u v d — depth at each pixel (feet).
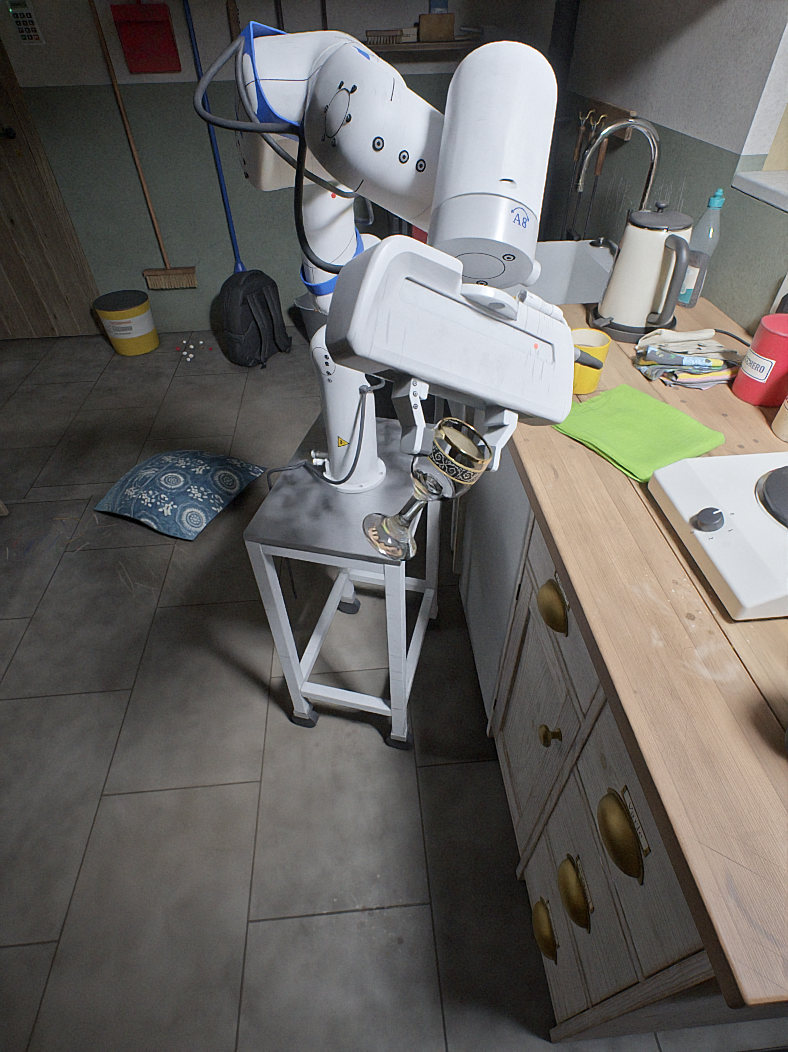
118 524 6.955
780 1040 3.418
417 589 5.291
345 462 3.413
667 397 3.303
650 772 1.720
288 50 1.769
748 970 1.362
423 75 8.604
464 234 1.142
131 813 4.456
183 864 4.184
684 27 4.397
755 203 3.766
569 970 2.971
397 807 4.450
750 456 2.545
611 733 2.197
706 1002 2.184
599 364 1.521
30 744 4.892
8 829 4.387
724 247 4.110
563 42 6.187
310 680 5.300
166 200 9.478
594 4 5.885
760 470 2.469
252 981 3.675
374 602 5.973
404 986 3.641
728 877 1.506
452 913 3.927
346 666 5.404
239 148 2.177
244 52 1.771
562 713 2.783
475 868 4.127
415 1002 3.582
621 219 5.633
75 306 10.564
